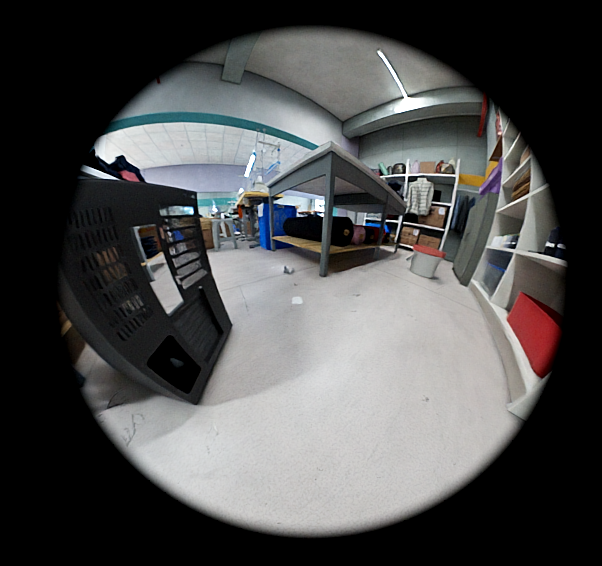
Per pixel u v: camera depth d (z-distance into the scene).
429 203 1.598
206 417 0.146
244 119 1.035
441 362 0.260
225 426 0.143
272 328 0.413
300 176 0.716
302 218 1.121
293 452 0.124
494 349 0.224
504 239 0.348
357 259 1.279
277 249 1.557
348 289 0.687
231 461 0.089
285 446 0.132
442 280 0.890
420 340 0.352
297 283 0.729
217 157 3.394
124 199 0.057
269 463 0.101
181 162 2.822
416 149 1.584
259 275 0.811
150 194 0.093
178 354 0.196
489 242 0.526
